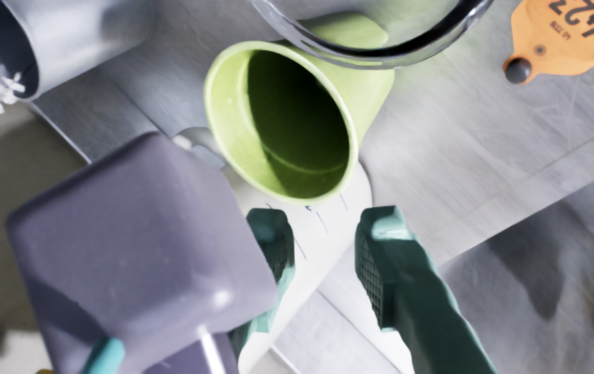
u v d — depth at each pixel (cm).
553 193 40.9
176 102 58.4
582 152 38.1
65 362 6.3
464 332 16.0
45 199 6.8
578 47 34.7
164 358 7.5
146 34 54.2
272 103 43.3
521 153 40.7
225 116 40.5
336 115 45.4
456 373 14.7
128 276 6.3
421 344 16.0
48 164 55.7
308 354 58.1
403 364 61.5
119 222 6.5
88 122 58.4
